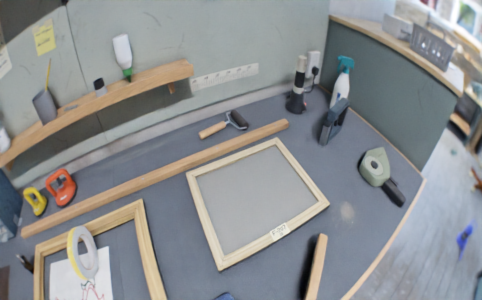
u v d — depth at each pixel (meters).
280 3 0.677
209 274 0.414
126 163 0.649
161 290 0.363
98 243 0.438
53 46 0.363
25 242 0.369
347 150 0.687
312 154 0.675
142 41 0.526
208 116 0.833
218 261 0.419
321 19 0.809
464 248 0.897
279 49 0.800
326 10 0.792
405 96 0.604
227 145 0.676
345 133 0.756
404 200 0.480
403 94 0.611
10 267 0.280
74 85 0.465
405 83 0.588
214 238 0.457
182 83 0.677
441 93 0.443
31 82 0.358
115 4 0.420
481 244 0.870
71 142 0.543
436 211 1.356
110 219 0.473
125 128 0.646
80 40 0.412
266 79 0.856
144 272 0.404
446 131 2.347
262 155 0.655
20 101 0.351
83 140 0.570
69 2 0.332
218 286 0.396
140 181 0.568
